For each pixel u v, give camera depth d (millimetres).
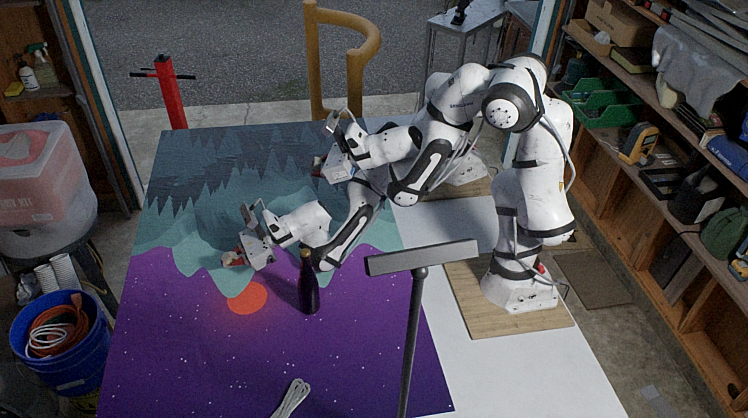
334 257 1487
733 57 1637
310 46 3030
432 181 1902
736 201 2098
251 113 4023
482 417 1227
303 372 1306
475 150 1940
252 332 1394
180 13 5574
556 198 1187
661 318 2467
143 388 1263
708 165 1834
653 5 1988
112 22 5373
